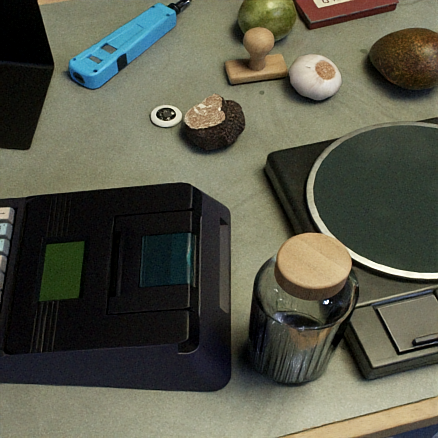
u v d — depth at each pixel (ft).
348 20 3.386
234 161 3.023
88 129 3.091
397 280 2.631
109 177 2.979
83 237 2.635
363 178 2.788
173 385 2.538
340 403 2.552
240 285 2.758
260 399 2.555
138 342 2.396
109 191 2.698
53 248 2.653
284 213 2.908
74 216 2.672
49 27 3.356
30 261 2.613
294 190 2.805
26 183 2.961
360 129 2.899
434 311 2.576
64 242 2.654
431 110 3.157
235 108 2.971
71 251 2.634
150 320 2.426
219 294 2.641
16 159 3.015
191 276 2.488
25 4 2.936
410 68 3.021
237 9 3.423
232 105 2.983
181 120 3.119
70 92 3.182
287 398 2.557
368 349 2.507
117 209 2.655
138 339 2.401
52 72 3.217
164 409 2.535
